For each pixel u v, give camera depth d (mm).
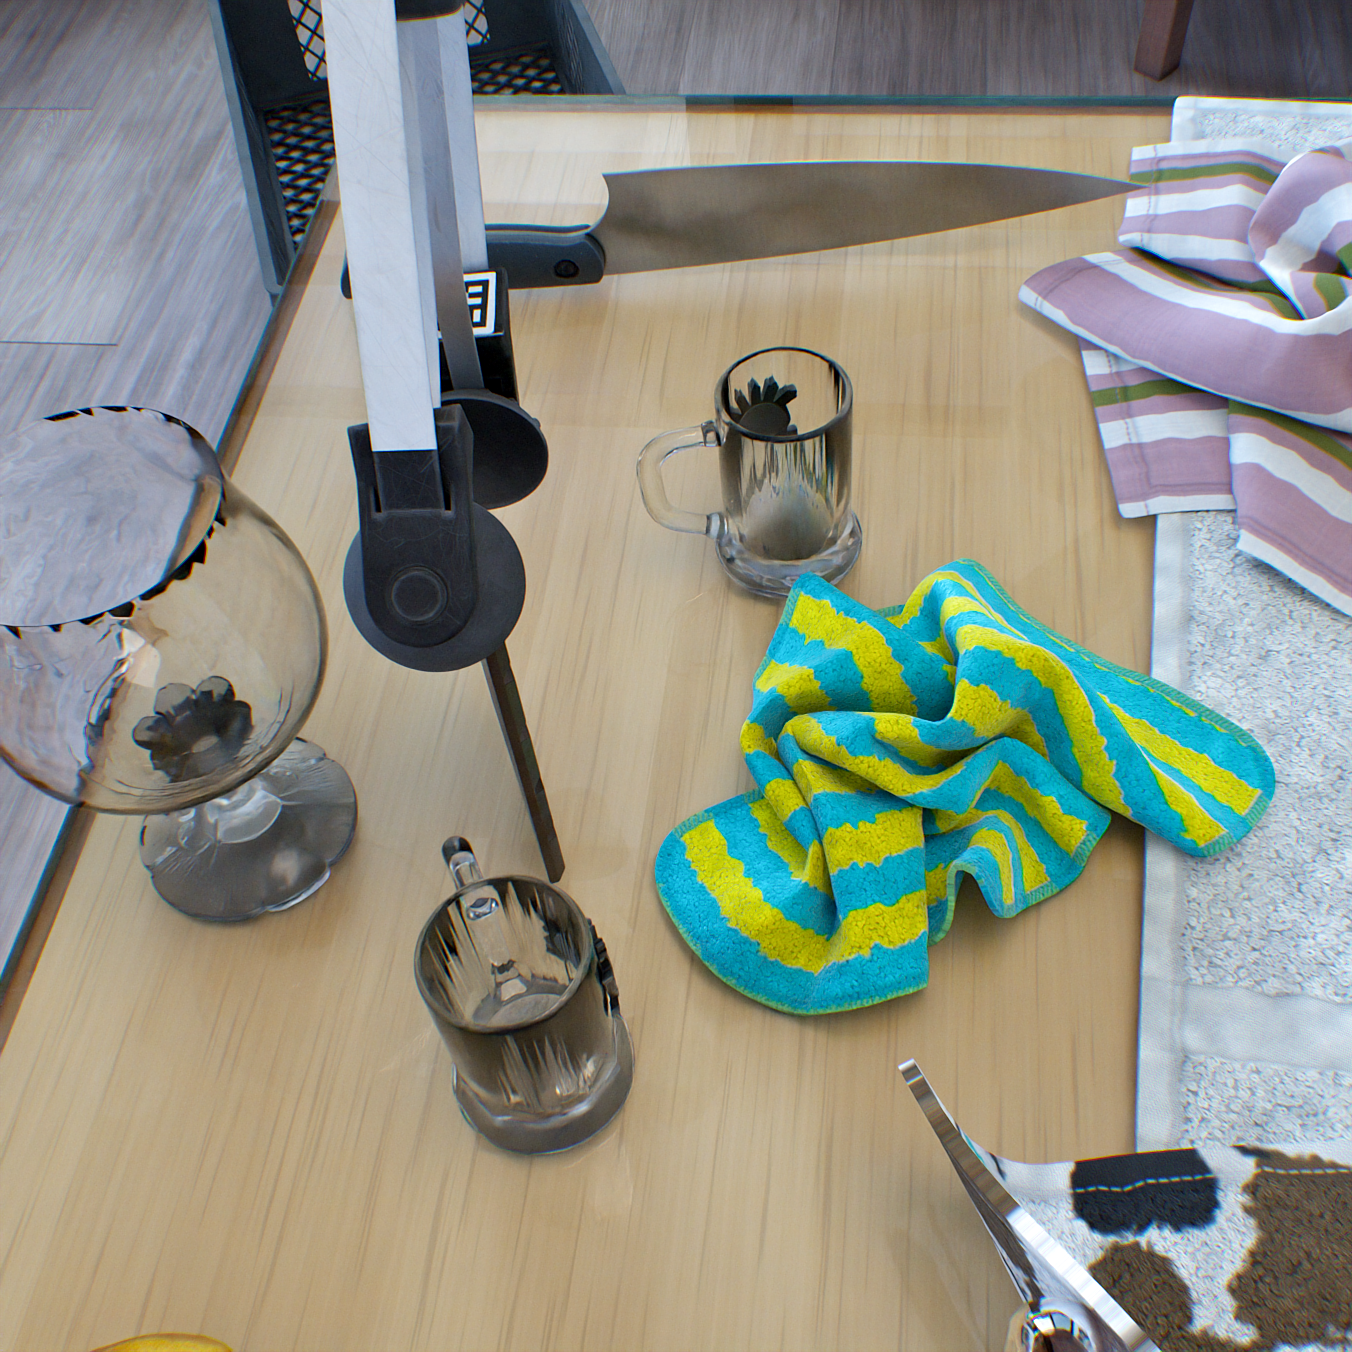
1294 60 1913
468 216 399
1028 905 437
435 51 347
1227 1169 385
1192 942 426
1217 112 647
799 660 476
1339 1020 410
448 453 322
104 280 1815
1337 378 512
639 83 1980
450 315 388
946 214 598
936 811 443
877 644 454
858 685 454
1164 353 542
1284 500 503
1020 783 447
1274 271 546
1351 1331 362
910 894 423
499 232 601
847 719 437
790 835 457
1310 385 511
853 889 420
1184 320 540
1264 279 566
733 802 465
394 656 349
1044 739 452
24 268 1839
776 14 2053
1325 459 516
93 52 2111
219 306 1773
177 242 1849
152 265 1826
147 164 1948
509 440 424
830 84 1950
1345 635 484
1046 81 1923
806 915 429
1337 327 507
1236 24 1967
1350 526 503
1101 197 594
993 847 423
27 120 2024
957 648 455
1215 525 514
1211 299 549
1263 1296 367
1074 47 1962
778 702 452
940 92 1924
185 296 1788
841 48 1996
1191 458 530
